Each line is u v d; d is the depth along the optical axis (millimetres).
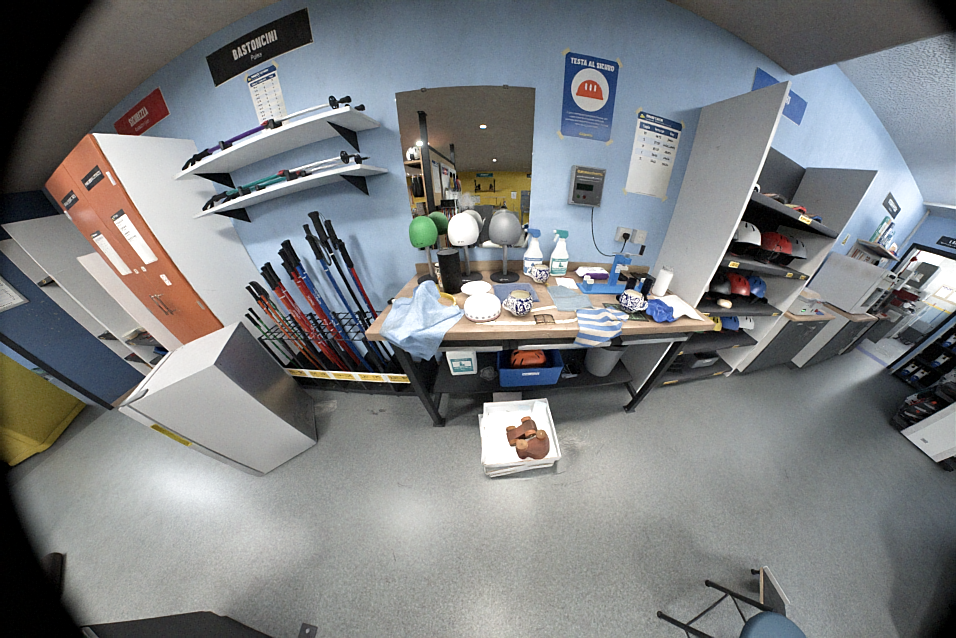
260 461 703
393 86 563
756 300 1063
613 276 948
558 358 1269
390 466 954
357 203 853
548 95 639
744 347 1326
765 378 1418
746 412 1154
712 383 1441
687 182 822
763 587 318
